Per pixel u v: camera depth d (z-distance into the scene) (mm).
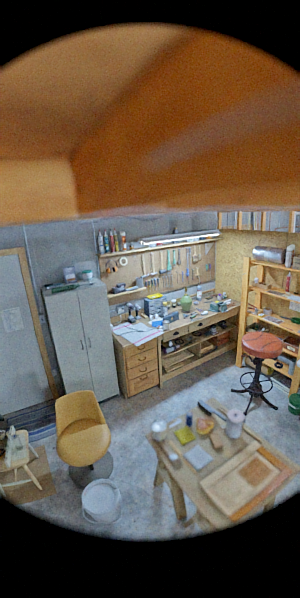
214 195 279
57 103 420
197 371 3373
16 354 2610
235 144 236
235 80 212
